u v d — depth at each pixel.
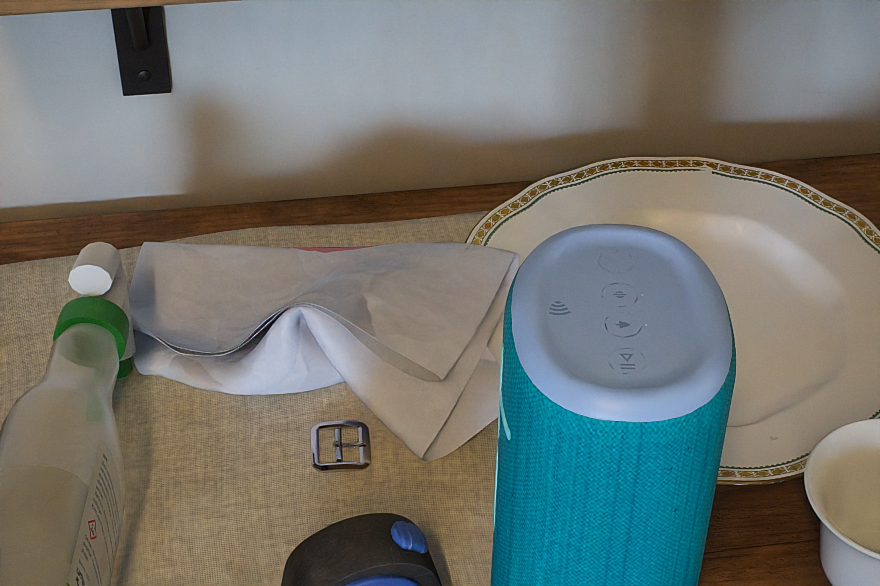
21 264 0.963
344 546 0.723
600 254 0.649
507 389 0.626
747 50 1.009
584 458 0.600
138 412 0.875
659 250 0.651
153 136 0.989
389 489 0.836
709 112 1.036
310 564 0.725
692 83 1.019
